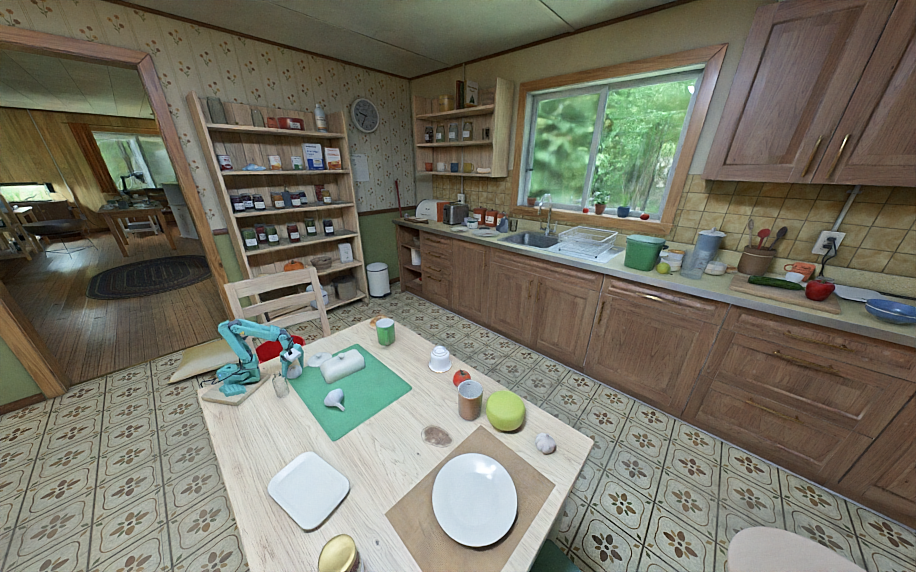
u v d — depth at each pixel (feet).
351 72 8.886
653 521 4.192
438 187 10.983
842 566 2.231
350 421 2.840
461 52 7.874
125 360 7.440
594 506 4.368
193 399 6.247
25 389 5.964
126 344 8.087
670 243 6.411
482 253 7.954
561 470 2.417
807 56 3.921
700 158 5.726
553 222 8.223
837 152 3.901
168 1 5.508
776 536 2.406
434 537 1.968
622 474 4.825
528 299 7.140
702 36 5.237
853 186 4.594
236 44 6.851
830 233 4.803
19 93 13.399
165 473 4.764
